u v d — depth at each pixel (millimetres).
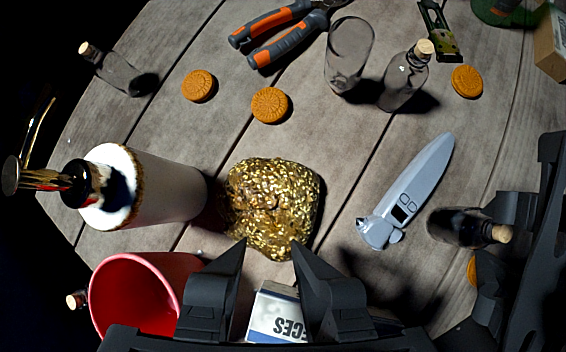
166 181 184
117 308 193
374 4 276
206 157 273
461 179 234
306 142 261
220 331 86
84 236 282
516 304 69
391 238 220
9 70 1000
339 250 241
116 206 147
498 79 242
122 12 1370
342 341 86
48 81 803
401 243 234
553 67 213
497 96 239
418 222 234
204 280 100
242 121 274
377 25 271
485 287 114
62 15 1267
